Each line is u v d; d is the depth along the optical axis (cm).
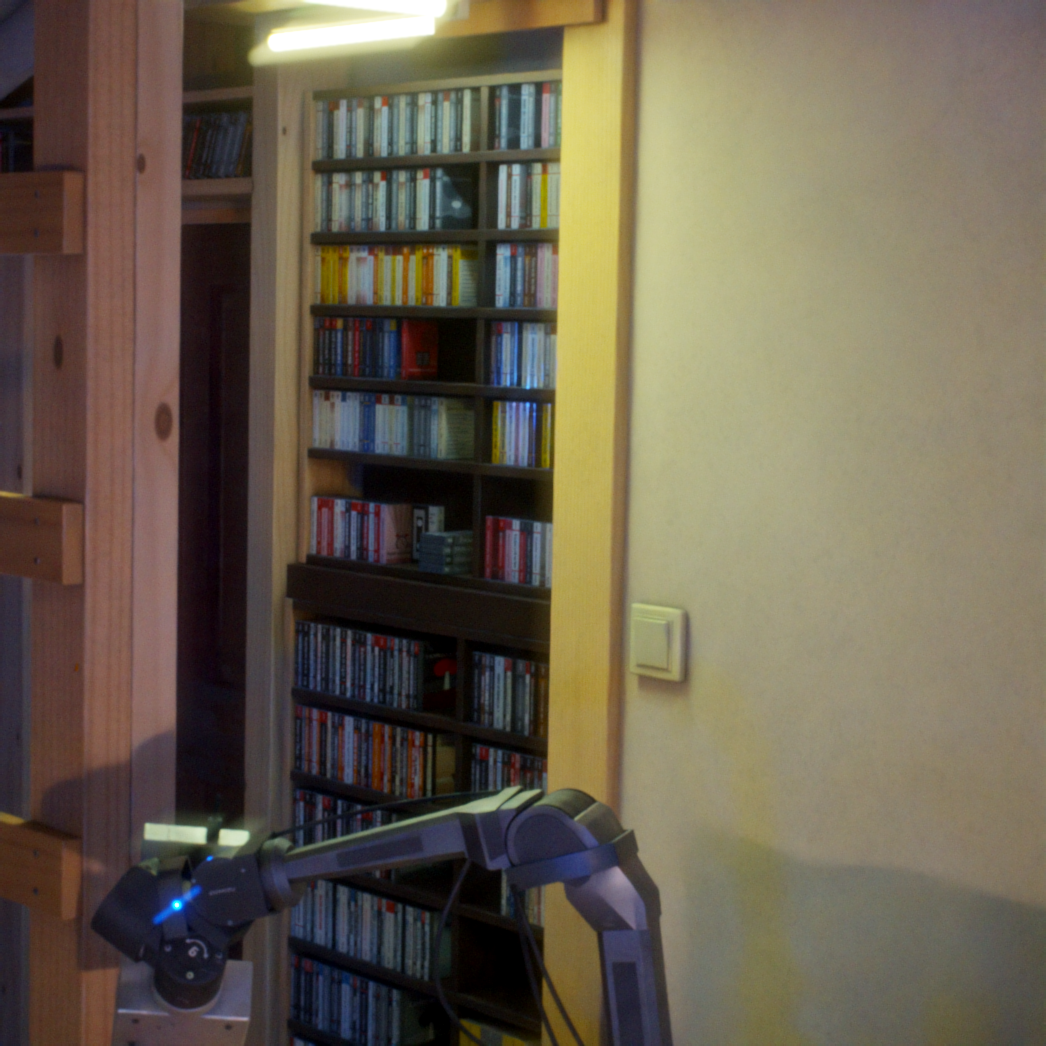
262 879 198.4
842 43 256.5
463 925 436.3
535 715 419.5
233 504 512.5
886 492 254.4
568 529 287.9
